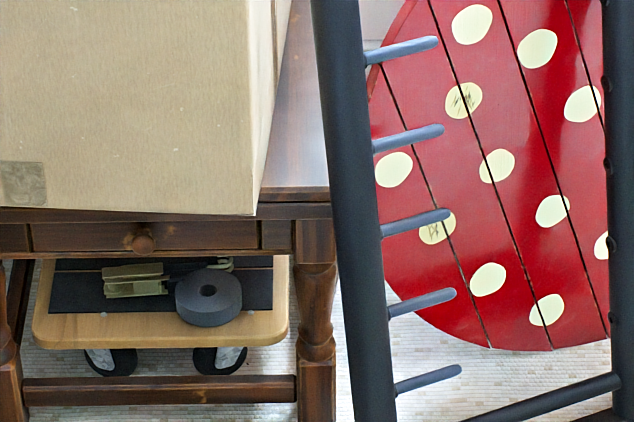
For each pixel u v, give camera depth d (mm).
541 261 2319
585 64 2168
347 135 1954
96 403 2284
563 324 2399
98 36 1866
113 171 1976
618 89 2083
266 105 2067
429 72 2080
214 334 2280
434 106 2110
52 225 2102
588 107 2205
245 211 1999
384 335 2081
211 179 1973
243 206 1996
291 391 2274
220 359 2363
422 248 2225
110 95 1912
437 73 2085
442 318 2305
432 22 2043
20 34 1872
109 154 1962
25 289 2403
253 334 2279
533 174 2231
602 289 2392
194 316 2281
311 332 2203
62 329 2291
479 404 2354
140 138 1945
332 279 2153
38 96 1920
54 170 1981
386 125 2098
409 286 2252
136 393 2273
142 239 2083
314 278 2141
